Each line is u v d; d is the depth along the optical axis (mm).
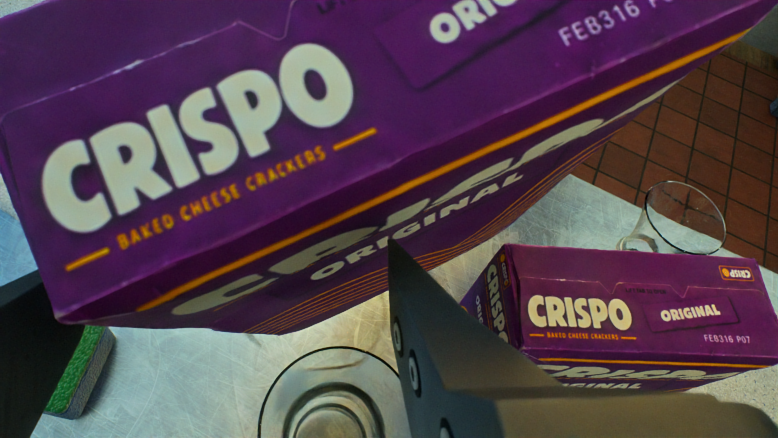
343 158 98
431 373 80
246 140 98
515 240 551
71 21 102
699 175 1872
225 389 436
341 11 103
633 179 1814
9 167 97
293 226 99
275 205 96
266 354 455
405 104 100
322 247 111
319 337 469
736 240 1757
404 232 185
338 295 227
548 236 560
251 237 96
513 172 173
